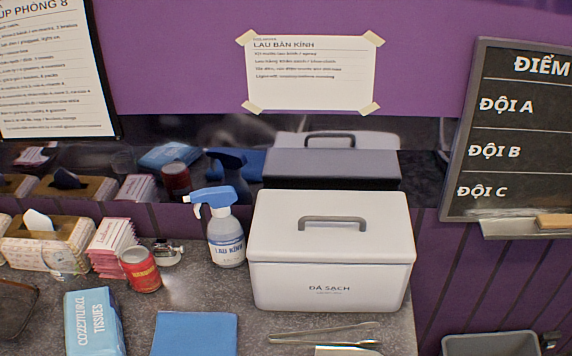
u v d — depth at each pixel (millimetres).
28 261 986
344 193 935
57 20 728
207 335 852
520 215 983
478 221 997
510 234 939
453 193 946
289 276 839
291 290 869
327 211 890
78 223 1008
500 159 883
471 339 1309
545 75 748
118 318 868
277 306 910
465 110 814
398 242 815
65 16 723
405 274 823
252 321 903
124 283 986
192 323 873
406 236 827
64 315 835
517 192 938
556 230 941
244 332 880
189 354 812
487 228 969
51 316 898
